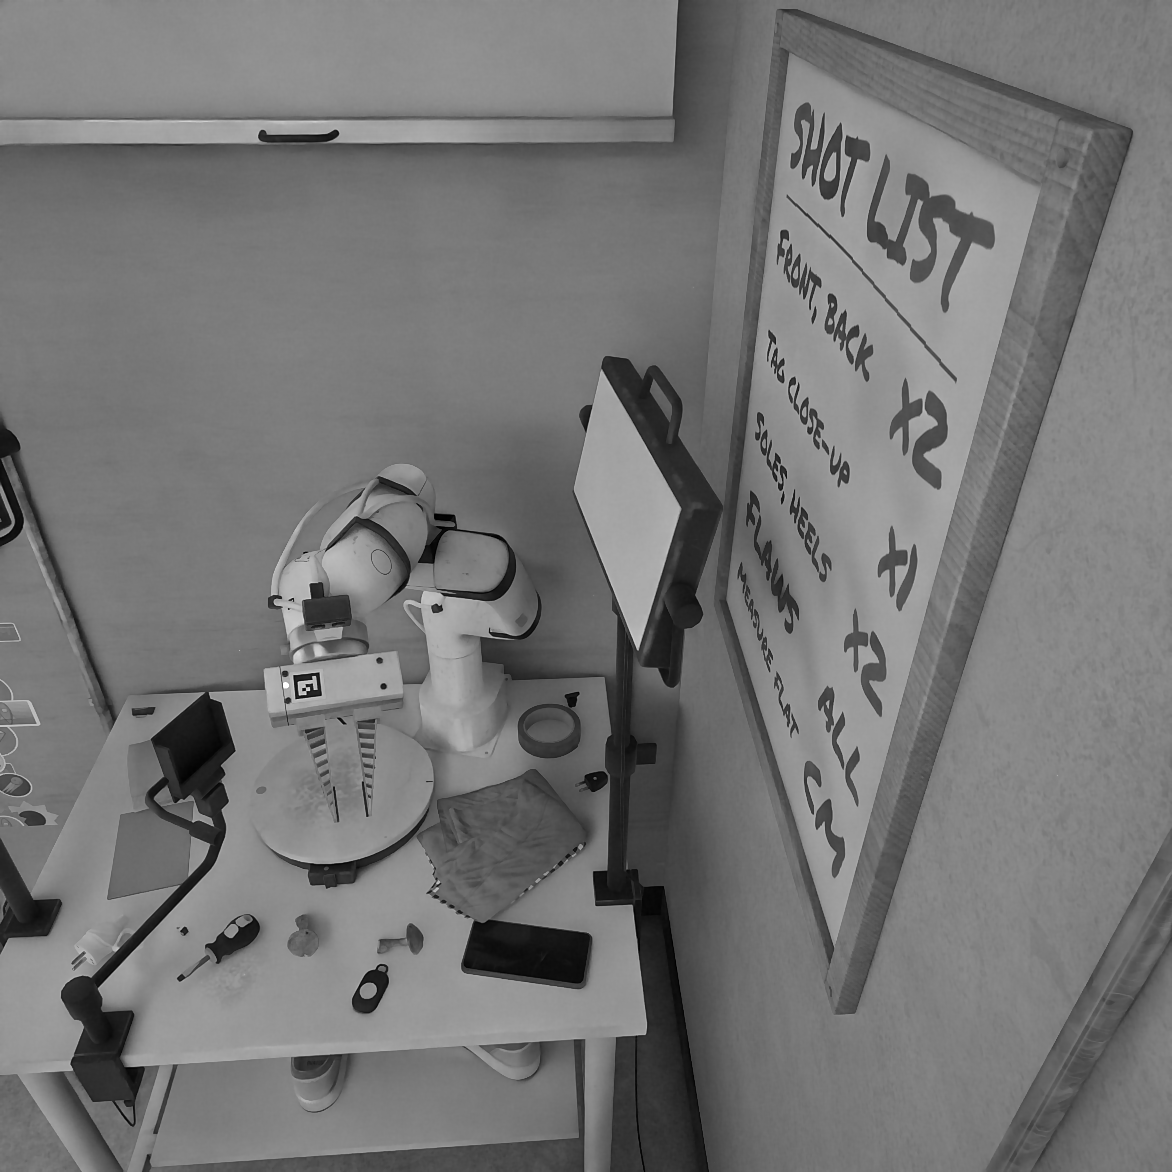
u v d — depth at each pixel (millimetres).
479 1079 1531
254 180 1164
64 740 1667
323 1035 1101
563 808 1318
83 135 1035
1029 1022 505
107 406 1318
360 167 1163
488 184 1185
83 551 1449
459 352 1308
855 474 717
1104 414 422
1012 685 511
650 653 825
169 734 1074
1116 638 418
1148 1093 406
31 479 1374
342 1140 1453
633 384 940
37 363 1276
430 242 1221
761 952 1127
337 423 1356
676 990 1863
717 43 1113
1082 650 445
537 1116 1484
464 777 1433
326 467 1396
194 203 1174
